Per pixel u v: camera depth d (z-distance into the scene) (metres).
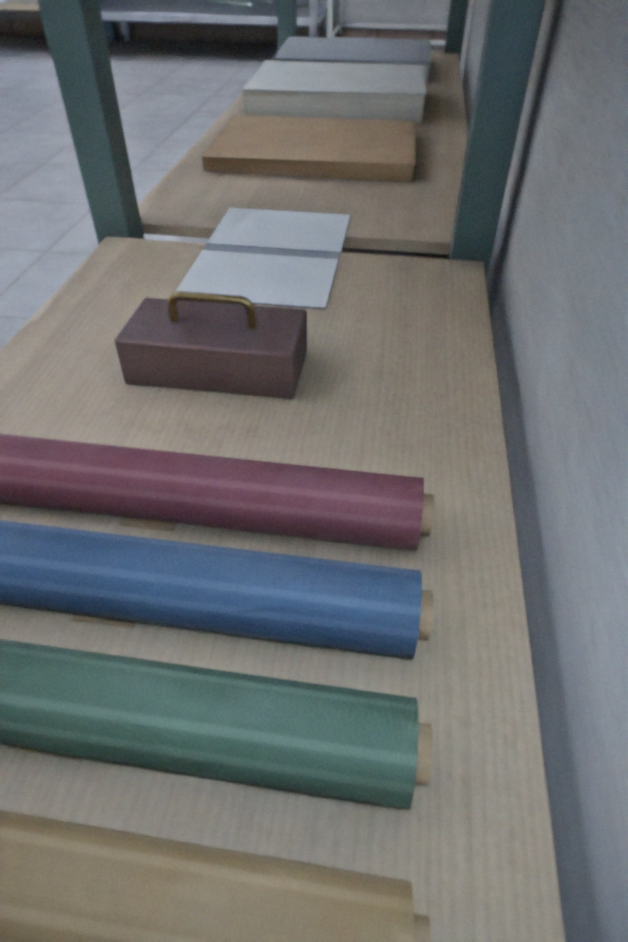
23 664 0.385
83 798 0.386
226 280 0.884
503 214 0.984
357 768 0.349
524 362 0.721
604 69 0.529
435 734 0.416
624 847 0.342
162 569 0.439
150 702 0.367
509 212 0.930
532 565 0.594
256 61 3.037
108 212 0.973
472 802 0.385
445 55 2.067
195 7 2.993
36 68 2.911
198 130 2.185
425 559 0.523
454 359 0.744
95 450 0.529
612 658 0.385
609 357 0.445
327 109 1.486
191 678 0.380
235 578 0.434
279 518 0.504
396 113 1.470
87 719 0.366
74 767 0.400
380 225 1.036
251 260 0.932
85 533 0.466
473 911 0.344
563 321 0.575
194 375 0.680
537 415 0.635
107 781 0.393
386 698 0.377
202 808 0.382
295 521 0.503
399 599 0.422
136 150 2.020
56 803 0.384
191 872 0.306
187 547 0.455
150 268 0.918
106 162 0.919
